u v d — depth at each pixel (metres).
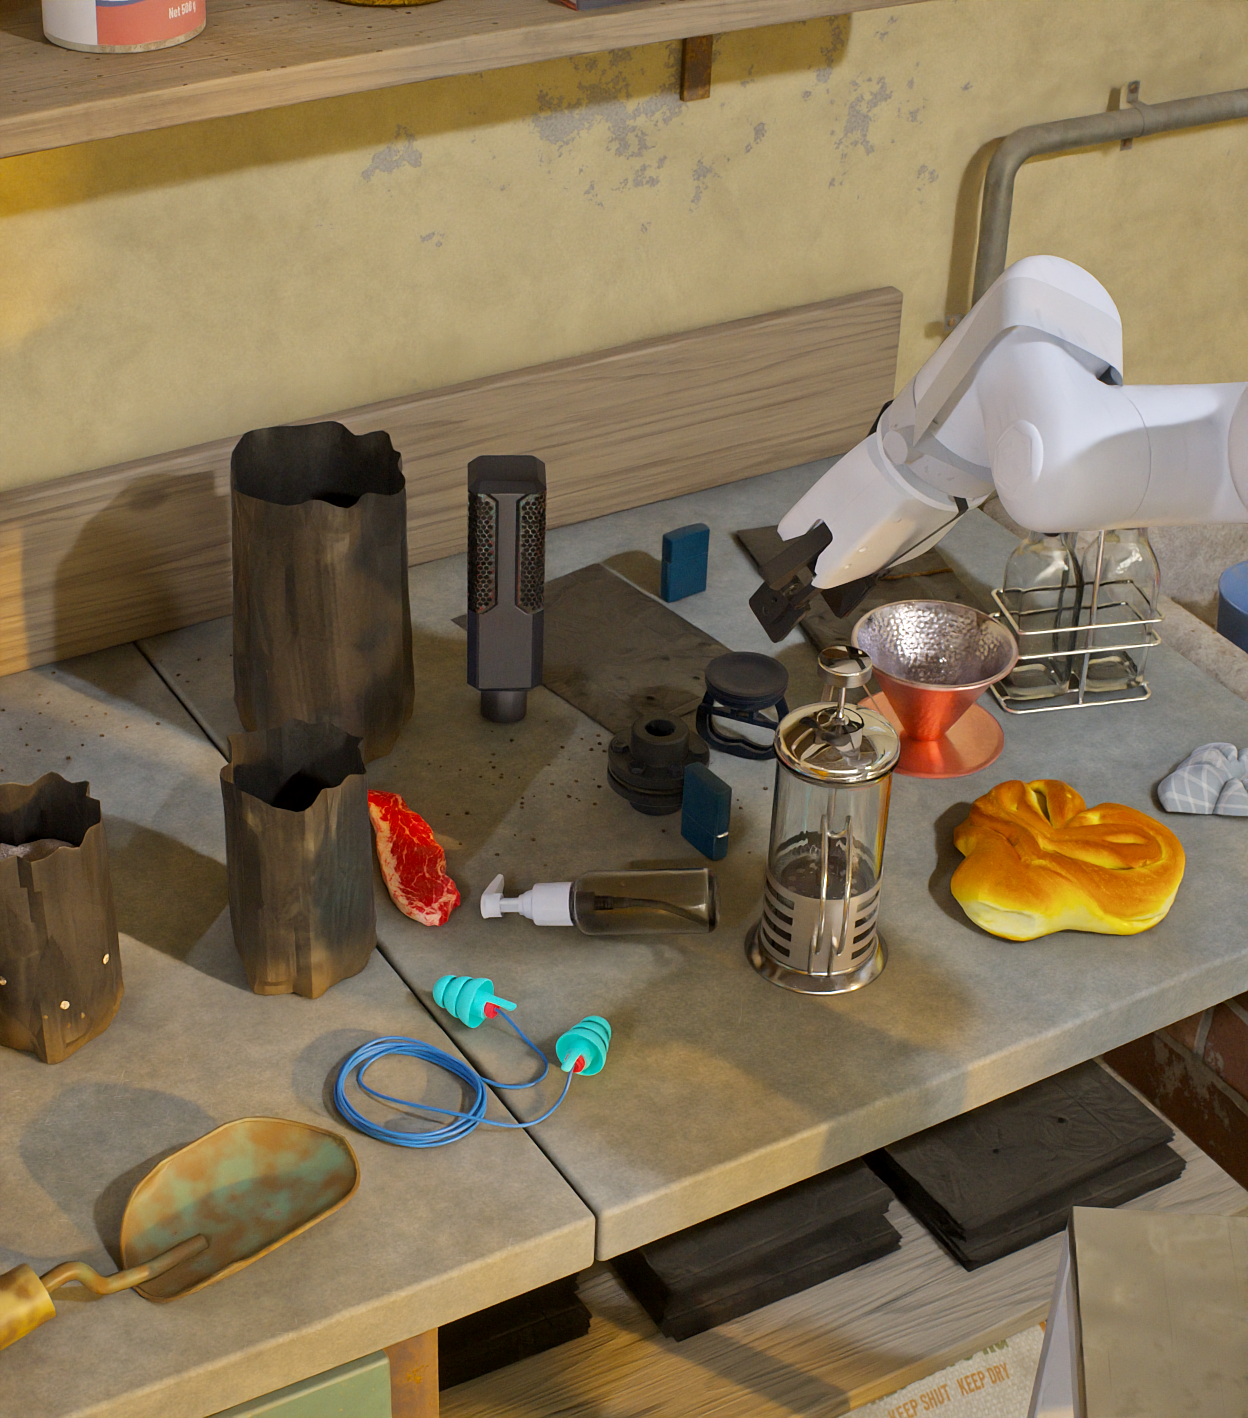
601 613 1.921
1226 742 1.808
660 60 1.893
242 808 1.467
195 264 1.775
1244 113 2.170
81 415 1.788
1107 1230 1.513
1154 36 2.141
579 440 1.996
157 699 1.809
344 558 1.641
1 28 1.516
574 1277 1.778
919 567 1.986
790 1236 1.821
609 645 1.885
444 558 1.986
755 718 1.753
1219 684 1.872
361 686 1.698
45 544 1.789
